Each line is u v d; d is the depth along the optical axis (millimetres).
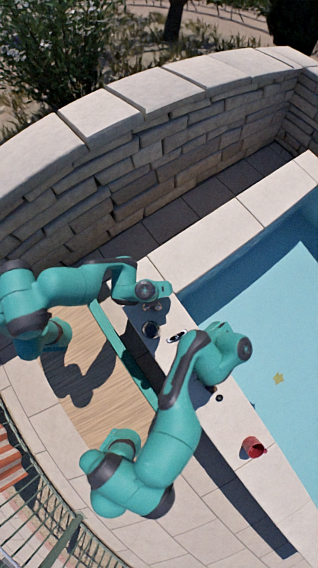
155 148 1207
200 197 1805
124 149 1104
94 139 935
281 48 1135
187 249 1132
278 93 1233
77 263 1789
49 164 918
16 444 1375
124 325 1576
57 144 941
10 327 489
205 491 1071
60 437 1366
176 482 1138
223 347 588
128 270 811
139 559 852
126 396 978
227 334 612
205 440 1222
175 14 2554
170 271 1110
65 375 1052
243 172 1825
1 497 1186
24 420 1440
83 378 1035
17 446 1369
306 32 1655
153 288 762
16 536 995
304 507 534
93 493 384
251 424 809
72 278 568
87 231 1534
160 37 3265
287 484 636
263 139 1725
